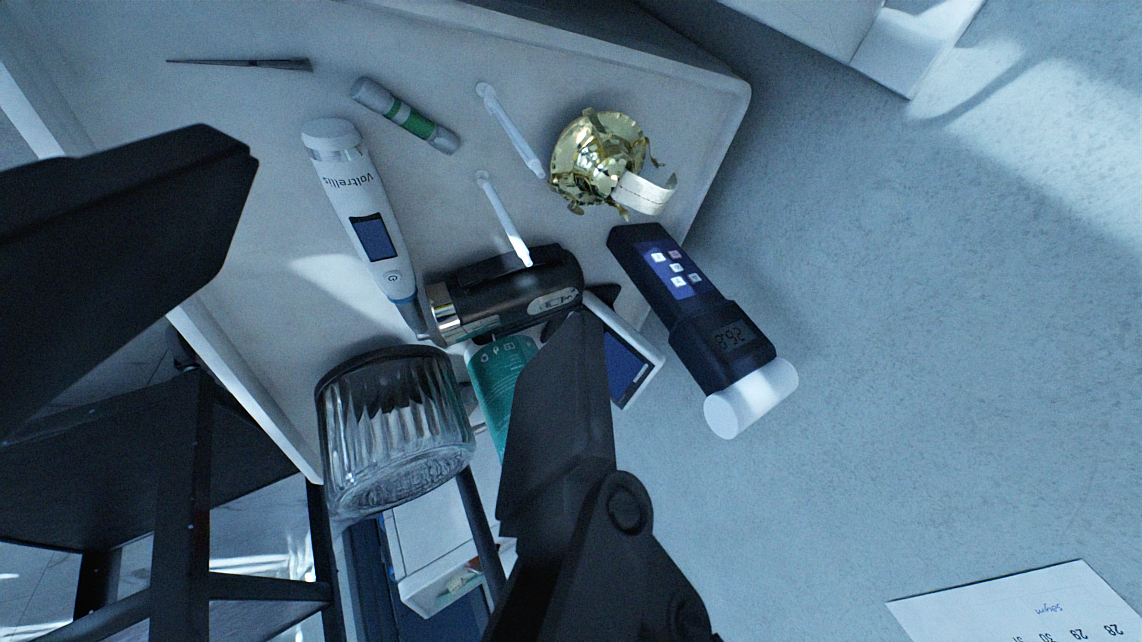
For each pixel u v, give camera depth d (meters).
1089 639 0.247
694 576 0.663
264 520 1.631
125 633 0.590
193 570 0.638
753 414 0.273
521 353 0.361
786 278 0.397
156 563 0.625
